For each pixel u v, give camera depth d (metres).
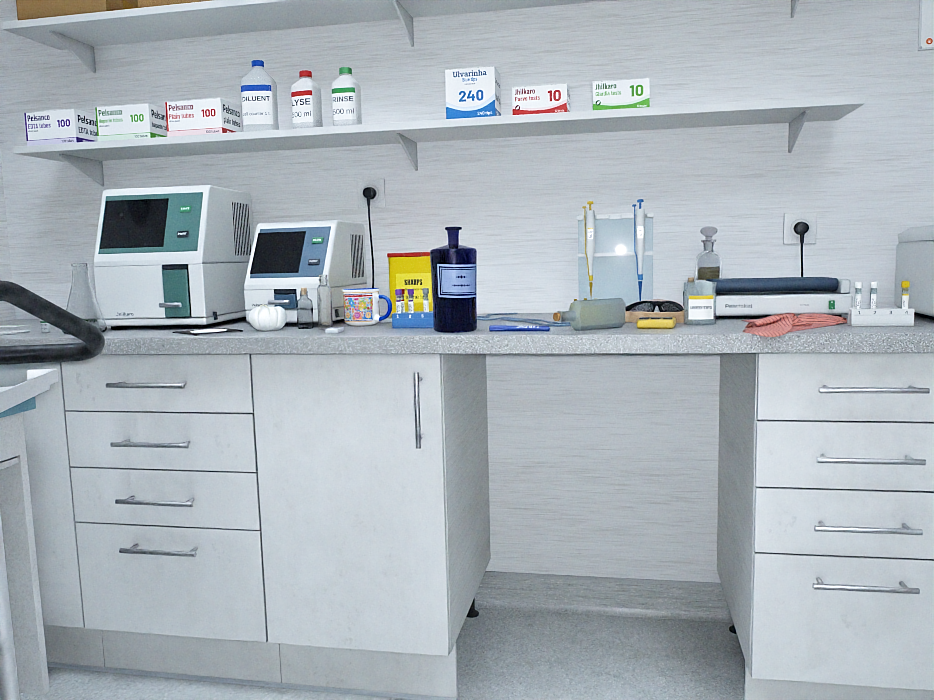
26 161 2.550
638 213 2.068
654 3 2.128
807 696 1.734
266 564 1.877
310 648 1.955
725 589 2.091
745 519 1.763
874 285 1.641
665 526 2.295
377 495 1.801
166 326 2.137
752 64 2.099
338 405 1.793
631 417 2.276
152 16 2.172
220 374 1.840
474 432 2.141
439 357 1.734
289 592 1.875
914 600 1.603
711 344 1.581
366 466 1.798
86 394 1.915
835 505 1.611
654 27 2.135
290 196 2.392
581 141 2.209
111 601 1.974
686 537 2.288
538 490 2.355
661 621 2.289
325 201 2.373
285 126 2.368
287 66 2.344
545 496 2.353
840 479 1.603
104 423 1.915
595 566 2.350
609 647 2.145
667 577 2.313
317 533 1.842
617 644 2.161
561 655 2.110
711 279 2.013
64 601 2.002
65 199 2.539
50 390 1.933
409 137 2.193
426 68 2.266
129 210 2.054
